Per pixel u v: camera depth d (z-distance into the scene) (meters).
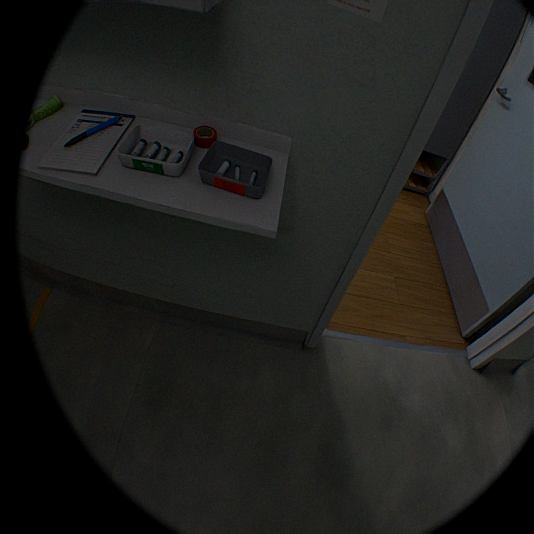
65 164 0.426
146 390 1.007
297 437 1.046
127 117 0.551
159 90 0.541
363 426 1.127
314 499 0.917
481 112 1.852
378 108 0.541
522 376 1.452
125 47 0.482
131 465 0.828
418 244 1.974
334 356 1.302
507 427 1.228
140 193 0.438
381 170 0.637
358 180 0.660
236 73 0.514
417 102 0.526
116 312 1.161
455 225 1.809
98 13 0.433
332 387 1.207
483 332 1.517
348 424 1.120
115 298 1.159
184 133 0.519
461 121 1.929
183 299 1.104
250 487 0.898
